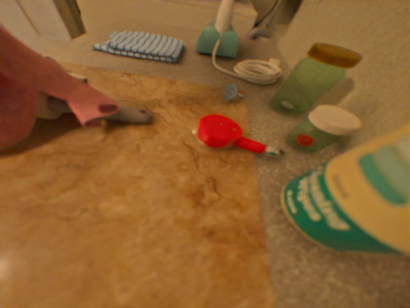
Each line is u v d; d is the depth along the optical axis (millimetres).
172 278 130
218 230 159
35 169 172
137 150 208
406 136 94
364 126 258
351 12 332
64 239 137
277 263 149
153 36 437
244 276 138
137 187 175
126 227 149
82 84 213
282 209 185
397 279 155
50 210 149
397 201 91
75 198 159
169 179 187
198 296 125
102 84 292
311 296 137
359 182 109
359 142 260
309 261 154
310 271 149
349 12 337
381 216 100
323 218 136
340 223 124
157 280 128
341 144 290
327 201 130
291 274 145
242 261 145
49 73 171
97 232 143
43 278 120
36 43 1877
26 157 180
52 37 1821
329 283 145
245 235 159
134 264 132
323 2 429
